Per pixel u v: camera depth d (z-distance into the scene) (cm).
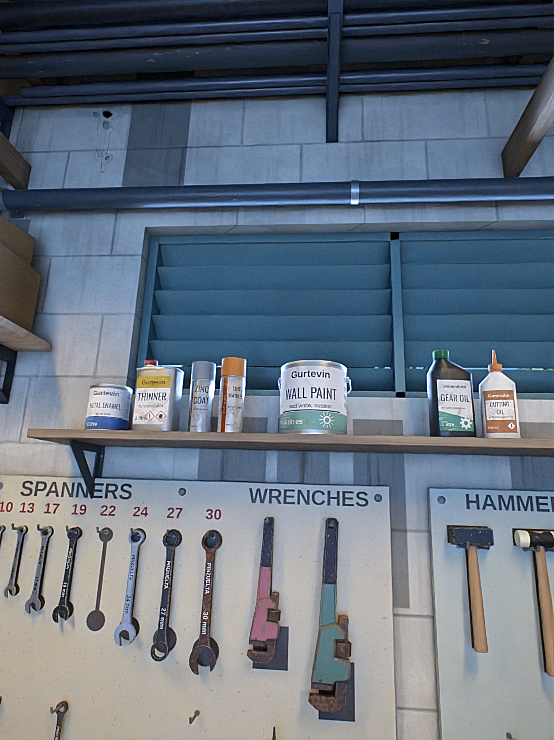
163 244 156.9
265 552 118.9
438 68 148.2
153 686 115.3
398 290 145.2
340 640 110.8
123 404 125.0
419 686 112.5
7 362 142.5
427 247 151.1
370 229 149.7
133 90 157.0
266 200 141.8
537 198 136.5
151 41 139.7
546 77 119.0
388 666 112.4
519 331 144.1
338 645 110.1
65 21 134.4
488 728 107.6
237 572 120.6
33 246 142.9
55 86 158.5
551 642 107.6
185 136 160.3
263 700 112.6
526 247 148.8
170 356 151.2
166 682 115.3
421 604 117.1
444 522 119.8
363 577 118.0
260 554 121.3
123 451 133.3
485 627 109.4
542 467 123.3
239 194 141.3
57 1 131.9
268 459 129.5
